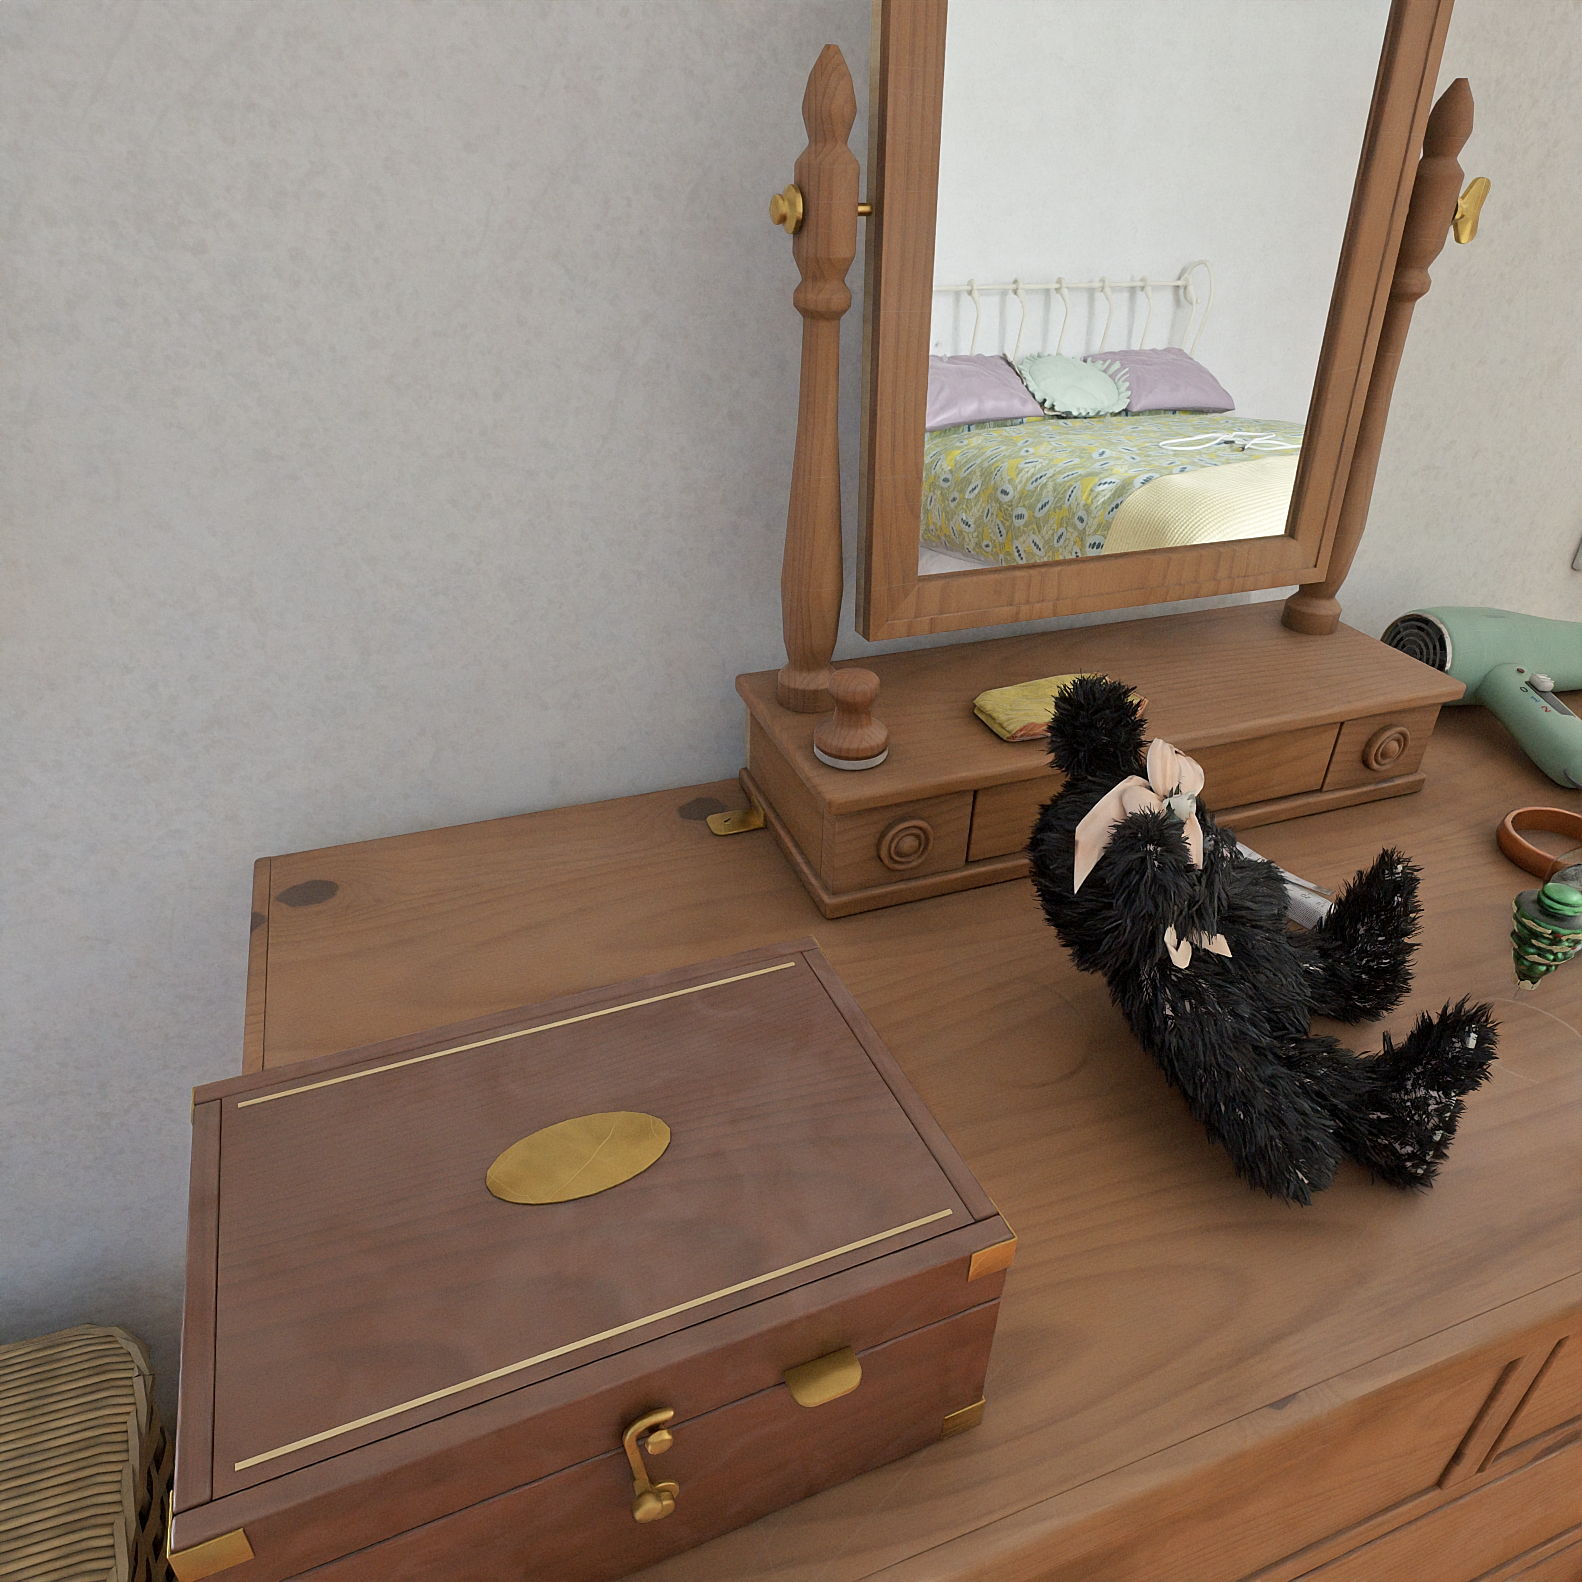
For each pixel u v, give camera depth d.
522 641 0.692
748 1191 0.349
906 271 0.566
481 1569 0.311
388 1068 0.388
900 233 0.555
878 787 0.599
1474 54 0.730
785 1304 0.315
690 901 0.648
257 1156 0.355
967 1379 0.370
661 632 0.723
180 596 0.609
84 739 0.628
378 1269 0.322
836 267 0.551
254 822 0.687
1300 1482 0.475
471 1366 0.298
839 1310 0.319
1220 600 0.885
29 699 0.607
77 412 0.551
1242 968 0.489
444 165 0.555
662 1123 0.370
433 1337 0.305
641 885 0.660
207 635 0.624
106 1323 0.838
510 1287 0.318
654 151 0.586
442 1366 0.298
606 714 0.738
